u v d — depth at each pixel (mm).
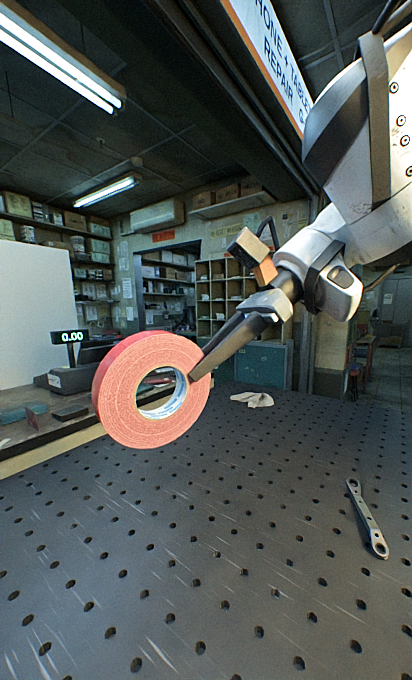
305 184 1956
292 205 2365
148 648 294
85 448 714
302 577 370
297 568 383
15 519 475
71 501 519
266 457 664
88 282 3896
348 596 345
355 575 372
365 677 270
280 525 458
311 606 334
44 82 1529
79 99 1653
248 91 1130
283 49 1230
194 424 854
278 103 1258
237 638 302
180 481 575
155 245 3418
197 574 375
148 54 979
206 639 302
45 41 981
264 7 1055
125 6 822
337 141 226
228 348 307
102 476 595
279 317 279
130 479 583
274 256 345
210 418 899
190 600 342
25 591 354
